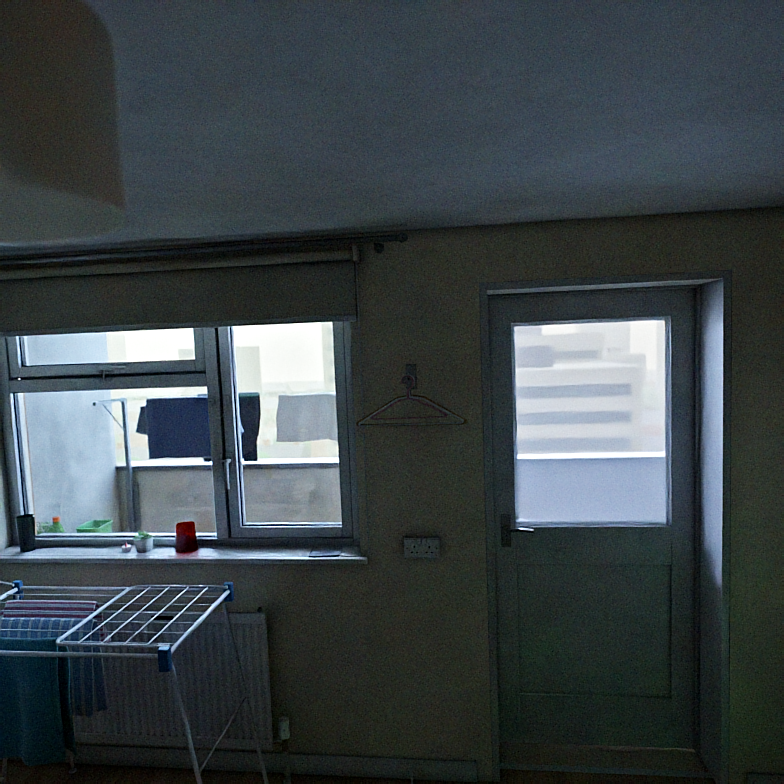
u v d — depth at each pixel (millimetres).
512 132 1366
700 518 2661
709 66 1069
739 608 2455
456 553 2575
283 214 2099
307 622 2681
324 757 2714
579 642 2819
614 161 1625
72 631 2137
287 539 2807
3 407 2920
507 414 2754
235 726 2672
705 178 1842
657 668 2787
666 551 2723
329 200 1926
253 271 2555
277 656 2712
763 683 2470
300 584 2670
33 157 526
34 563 2816
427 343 2513
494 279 2458
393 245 2495
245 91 1094
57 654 2013
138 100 1114
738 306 2357
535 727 2865
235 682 2648
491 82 1098
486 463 2526
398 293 2509
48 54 538
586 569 2786
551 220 2397
